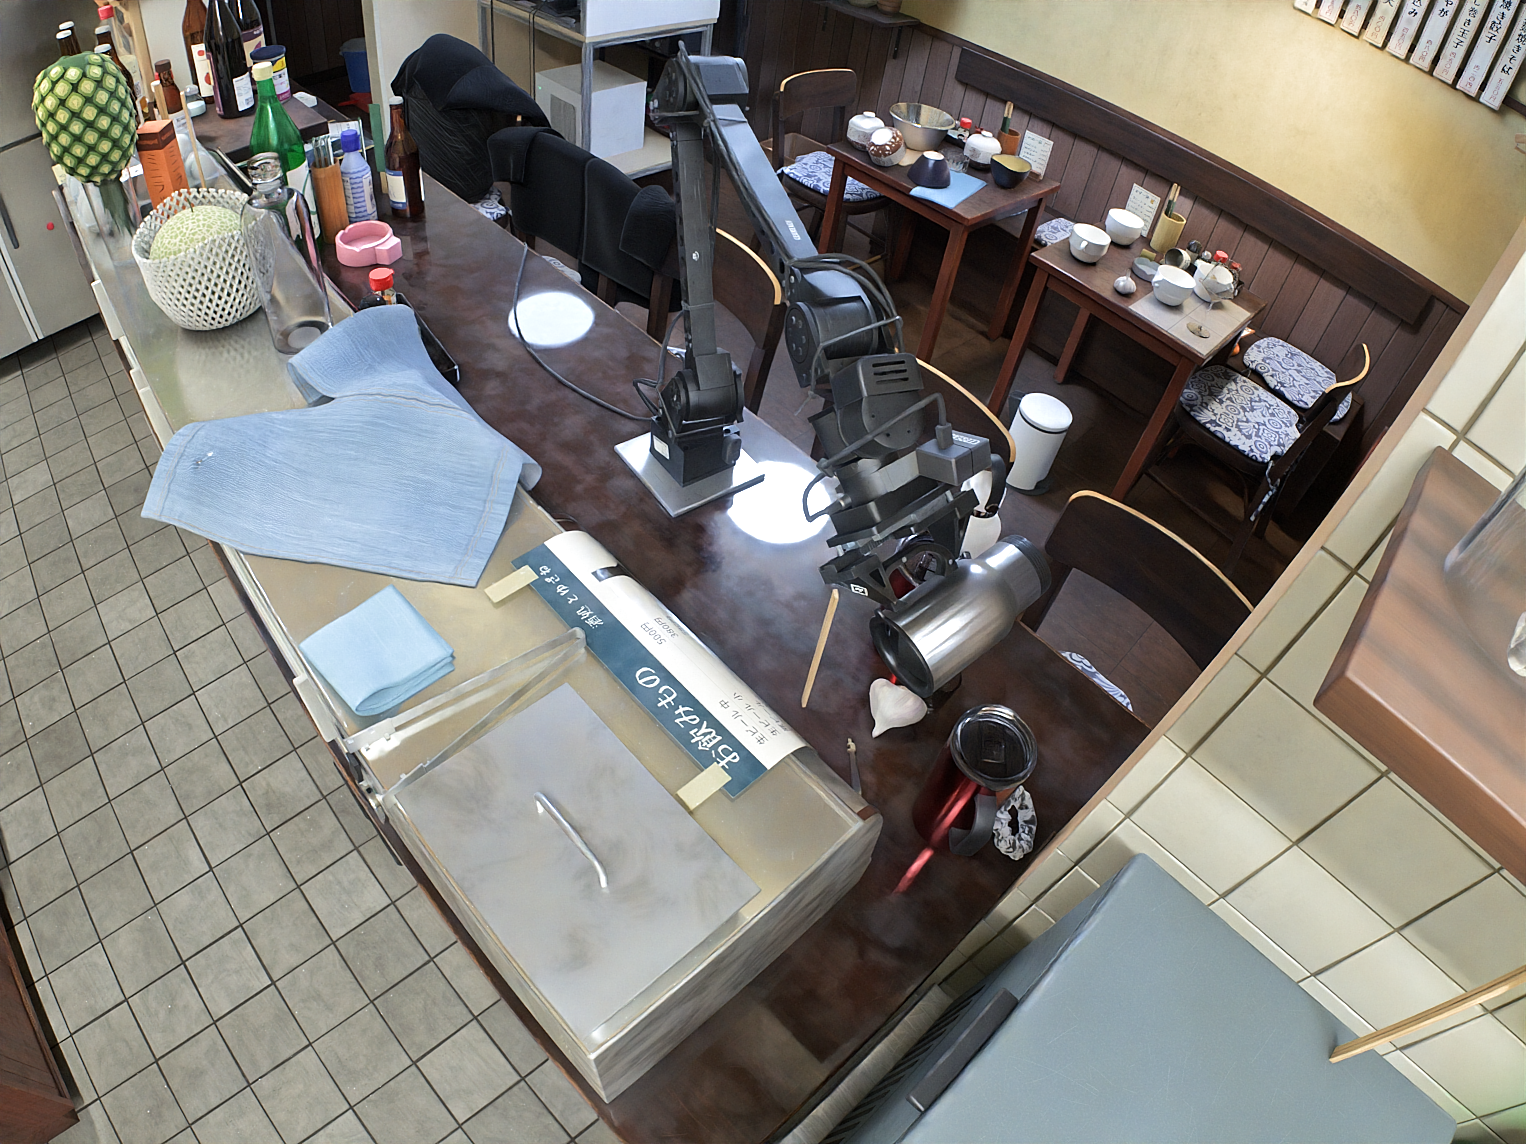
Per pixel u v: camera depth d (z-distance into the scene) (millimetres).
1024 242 2994
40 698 1830
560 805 580
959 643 744
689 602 1113
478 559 760
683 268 1074
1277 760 517
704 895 550
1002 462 929
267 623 926
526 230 2132
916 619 745
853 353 746
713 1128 704
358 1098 1399
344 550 747
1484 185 2060
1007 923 857
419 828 554
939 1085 471
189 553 2208
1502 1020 438
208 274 863
